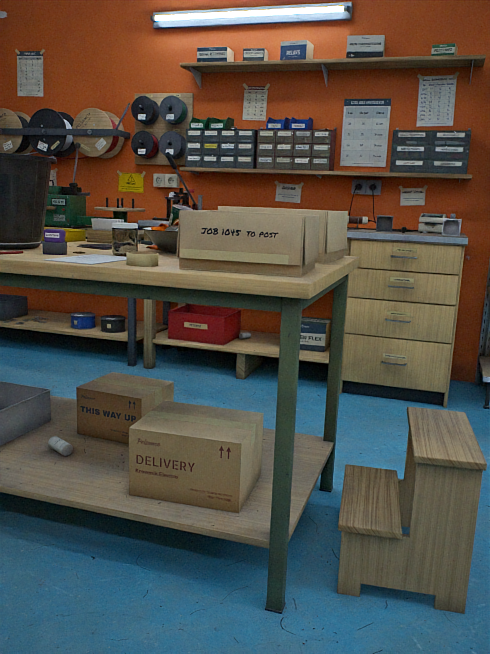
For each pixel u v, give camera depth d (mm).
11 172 1711
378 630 1478
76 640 1403
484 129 3378
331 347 2079
